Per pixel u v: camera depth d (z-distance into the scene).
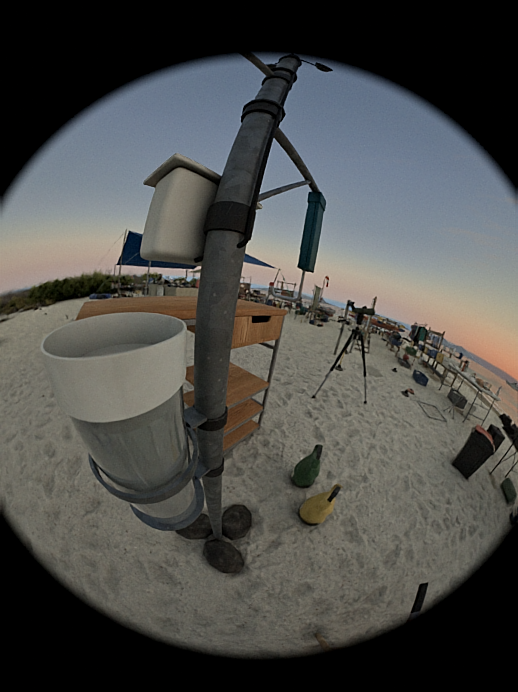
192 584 0.249
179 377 0.105
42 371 1.058
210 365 0.178
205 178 0.112
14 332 1.345
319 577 0.331
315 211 0.271
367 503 0.758
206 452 0.231
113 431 0.072
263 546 0.527
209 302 0.154
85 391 0.053
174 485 0.108
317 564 0.411
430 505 0.568
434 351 4.348
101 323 0.117
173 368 0.095
